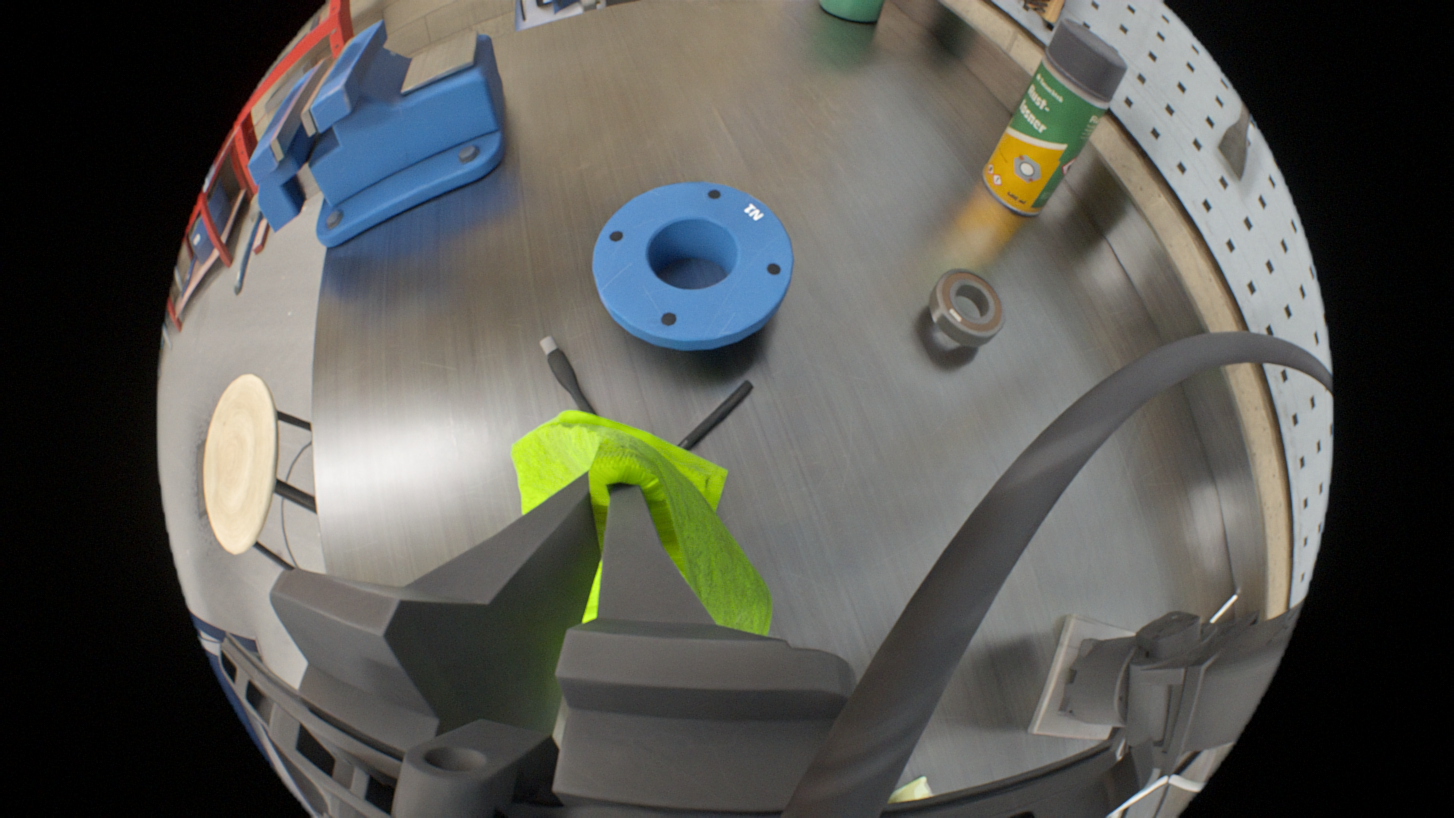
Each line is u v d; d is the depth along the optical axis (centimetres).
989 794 5.4
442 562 28.0
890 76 46.4
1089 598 30.0
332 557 26.9
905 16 53.3
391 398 31.1
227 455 54.6
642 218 31.9
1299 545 18.5
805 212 38.3
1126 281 40.1
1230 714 8.8
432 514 28.9
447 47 31.5
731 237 32.2
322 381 30.9
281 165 25.3
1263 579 25.1
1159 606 29.9
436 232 35.8
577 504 10.3
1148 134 29.6
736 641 5.0
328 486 28.5
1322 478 14.5
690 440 31.1
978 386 34.6
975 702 27.5
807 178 39.6
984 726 26.9
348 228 34.1
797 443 32.3
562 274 35.0
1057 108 29.6
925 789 25.1
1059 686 26.9
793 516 30.8
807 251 37.0
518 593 8.0
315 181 31.7
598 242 31.1
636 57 44.6
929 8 49.1
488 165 37.3
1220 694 10.6
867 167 40.7
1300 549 18.1
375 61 27.2
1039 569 30.6
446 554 28.2
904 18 53.0
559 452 24.0
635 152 39.4
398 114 30.0
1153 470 33.7
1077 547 31.2
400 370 31.8
